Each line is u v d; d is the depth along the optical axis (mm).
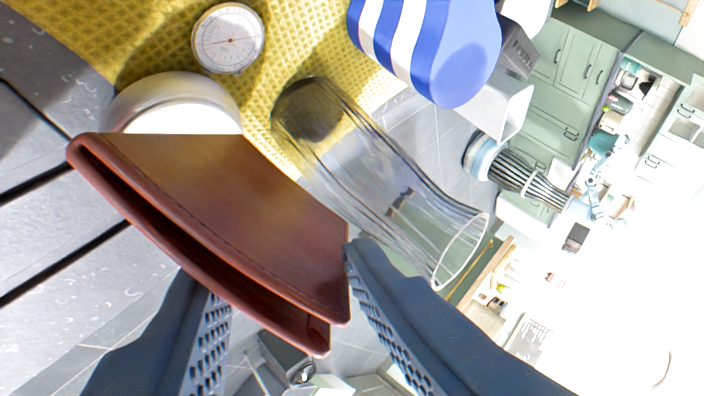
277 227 57
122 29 50
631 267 4597
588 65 2345
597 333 3605
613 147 2650
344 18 207
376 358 2155
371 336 1950
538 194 2480
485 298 1545
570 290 4046
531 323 3462
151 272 71
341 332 1487
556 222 3887
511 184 2479
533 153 3135
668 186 2959
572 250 3949
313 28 181
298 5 160
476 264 1627
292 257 51
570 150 2889
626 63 2222
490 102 1775
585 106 2549
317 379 1106
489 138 2588
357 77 248
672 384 1828
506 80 1881
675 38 2565
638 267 4522
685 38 2530
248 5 121
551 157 3038
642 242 4128
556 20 2261
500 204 3939
